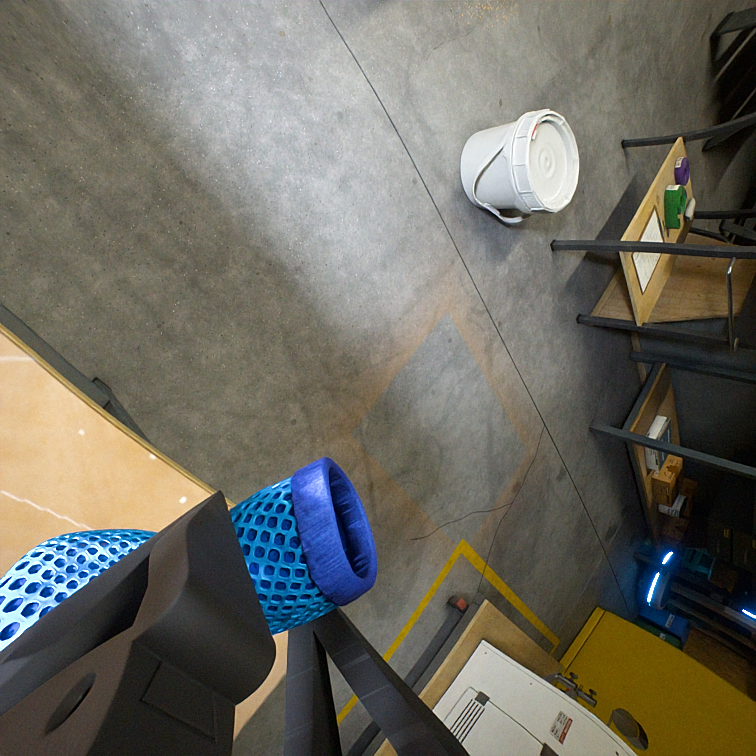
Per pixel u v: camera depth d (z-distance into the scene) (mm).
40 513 229
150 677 51
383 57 1202
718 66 2697
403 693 111
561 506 2432
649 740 2541
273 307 1157
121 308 939
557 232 1890
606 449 2663
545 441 2176
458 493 1818
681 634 3922
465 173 1455
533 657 2264
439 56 1321
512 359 1869
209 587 62
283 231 1133
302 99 1089
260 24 976
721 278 1916
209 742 52
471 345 1684
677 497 2853
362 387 1394
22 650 71
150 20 847
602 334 2331
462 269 1570
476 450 1837
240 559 90
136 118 869
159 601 57
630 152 2204
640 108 2209
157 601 57
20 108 761
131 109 858
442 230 1473
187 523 77
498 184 1381
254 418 1186
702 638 4093
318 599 115
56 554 111
